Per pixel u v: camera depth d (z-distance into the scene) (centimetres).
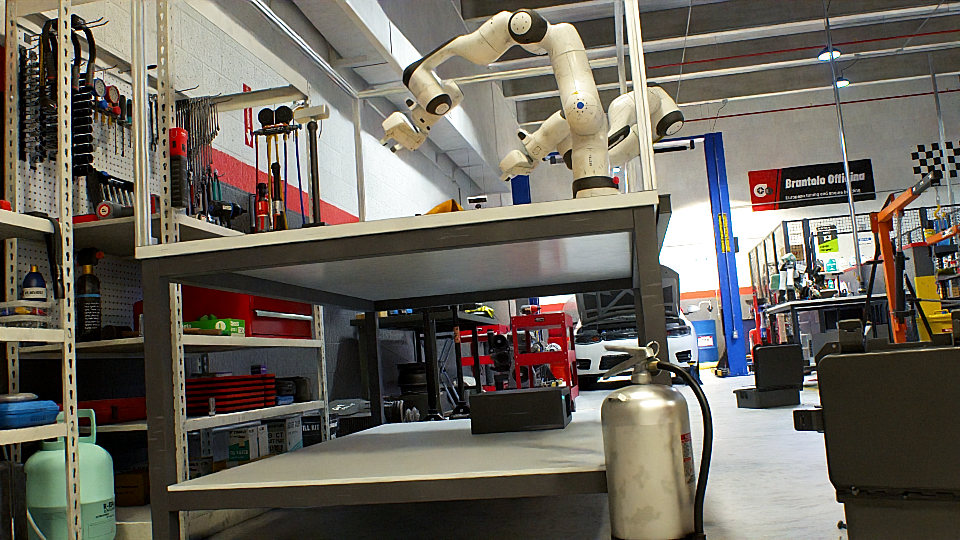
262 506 195.3
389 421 446.8
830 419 177.4
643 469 158.3
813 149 1769.0
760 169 1786.4
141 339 250.9
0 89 275.3
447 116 811.7
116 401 267.6
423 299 377.2
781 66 1640.7
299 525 266.1
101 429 250.8
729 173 1798.1
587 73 243.1
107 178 318.2
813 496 246.8
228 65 447.7
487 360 861.6
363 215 389.2
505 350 759.5
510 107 1653.8
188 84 403.0
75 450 198.2
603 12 1321.0
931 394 164.0
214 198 370.3
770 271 1521.9
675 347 1078.6
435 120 276.9
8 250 262.6
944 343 165.5
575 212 187.9
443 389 732.5
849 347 176.3
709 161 1256.3
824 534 197.6
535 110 1738.4
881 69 1613.8
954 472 161.0
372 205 684.4
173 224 252.8
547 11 1183.0
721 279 1237.2
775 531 205.6
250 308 307.9
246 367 436.7
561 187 1865.0
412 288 336.8
